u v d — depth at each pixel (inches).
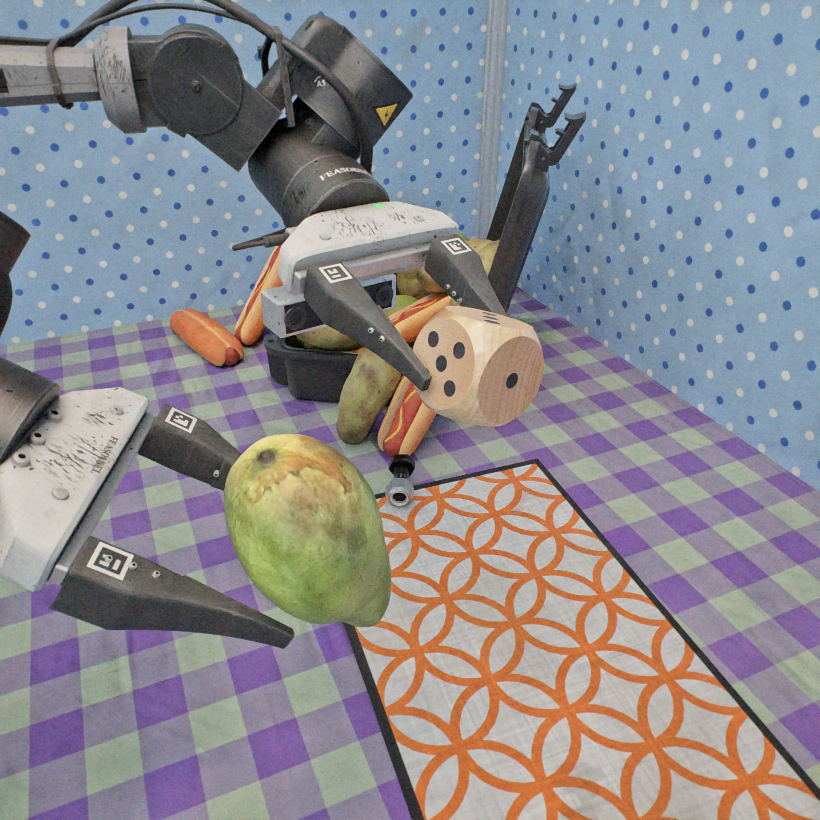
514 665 19.17
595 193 33.33
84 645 19.95
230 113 15.95
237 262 38.24
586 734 17.46
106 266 35.62
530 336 13.35
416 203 40.76
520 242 25.47
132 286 36.63
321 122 16.69
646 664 19.19
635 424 29.31
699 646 19.85
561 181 35.54
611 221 32.73
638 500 25.20
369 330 13.93
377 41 35.46
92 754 17.21
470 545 23.10
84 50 15.53
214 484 13.92
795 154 23.52
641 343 32.67
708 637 20.11
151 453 13.58
